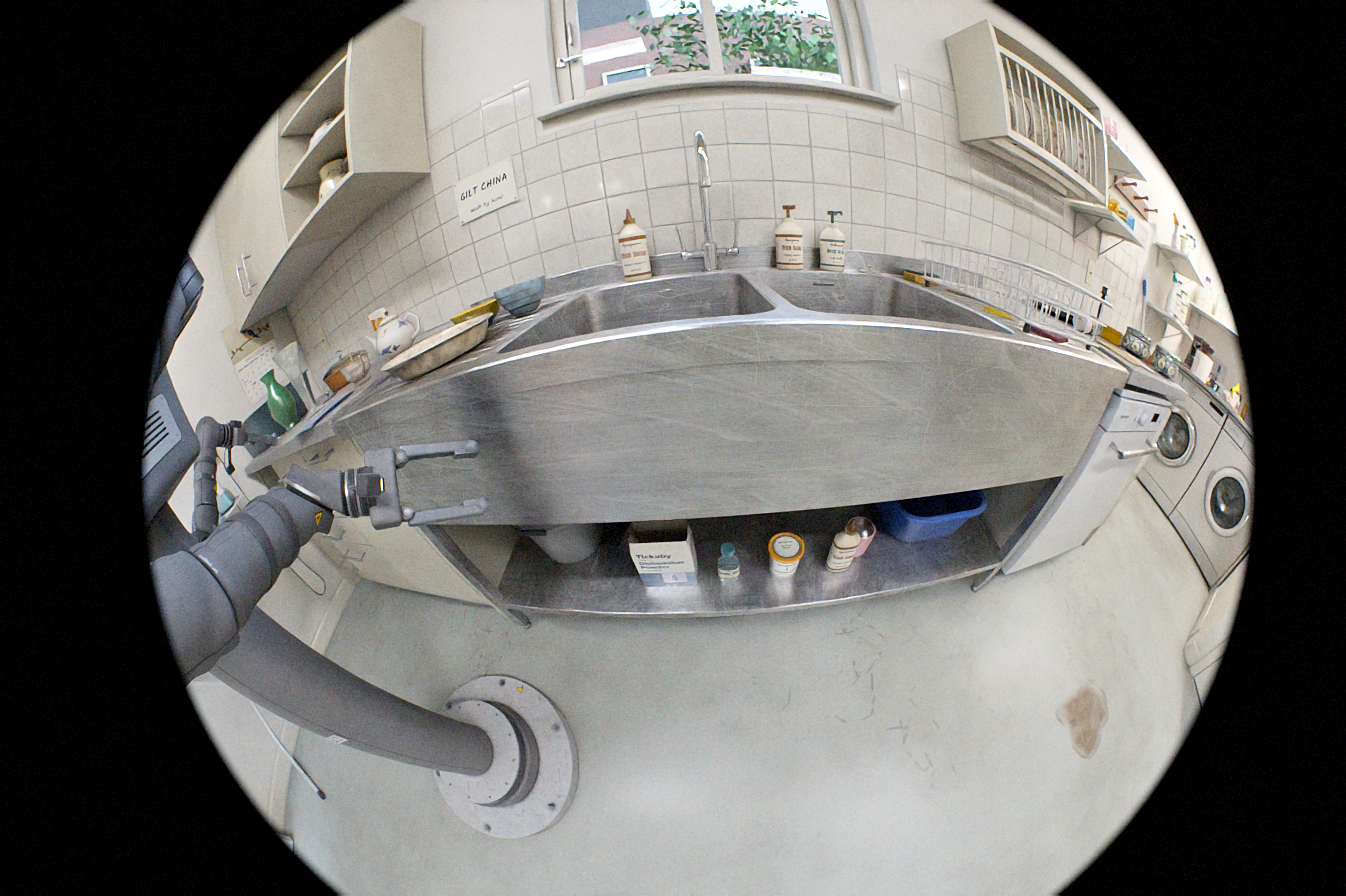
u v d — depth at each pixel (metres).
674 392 0.375
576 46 0.318
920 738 0.561
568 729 0.690
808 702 0.727
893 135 0.459
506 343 0.417
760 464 0.446
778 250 0.686
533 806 0.478
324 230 0.350
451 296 0.772
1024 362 0.304
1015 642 0.664
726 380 0.365
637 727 0.717
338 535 0.720
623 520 0.526
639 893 0.323
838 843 0.393
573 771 0.581
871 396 0.371
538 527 0.783
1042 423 0.374
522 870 0.327
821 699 0.726
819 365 0.348
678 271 0.776
